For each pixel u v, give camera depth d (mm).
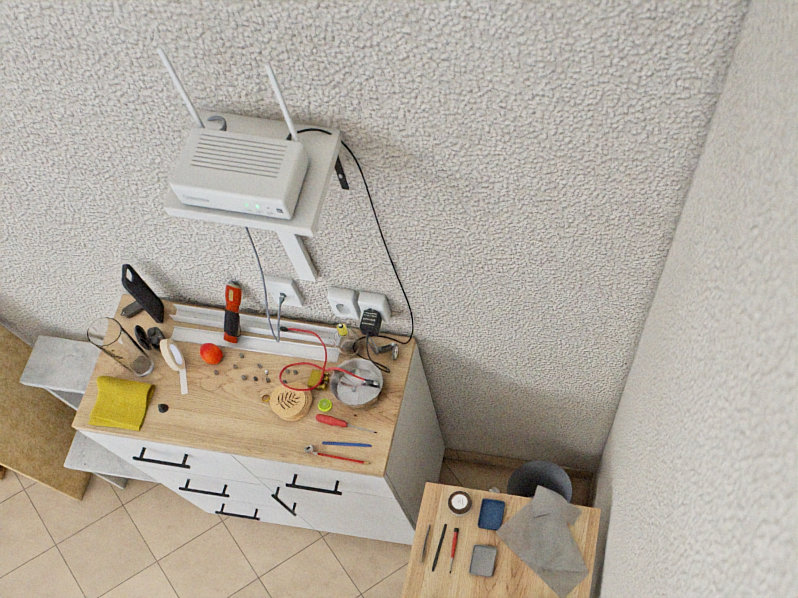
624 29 792
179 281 1479
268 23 857
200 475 1679
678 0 751
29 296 1656
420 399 1692
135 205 1250
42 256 1471
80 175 1195
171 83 971
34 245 1434
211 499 1908
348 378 1489
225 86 961
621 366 1528
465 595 1378
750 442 470
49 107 1053
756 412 467
